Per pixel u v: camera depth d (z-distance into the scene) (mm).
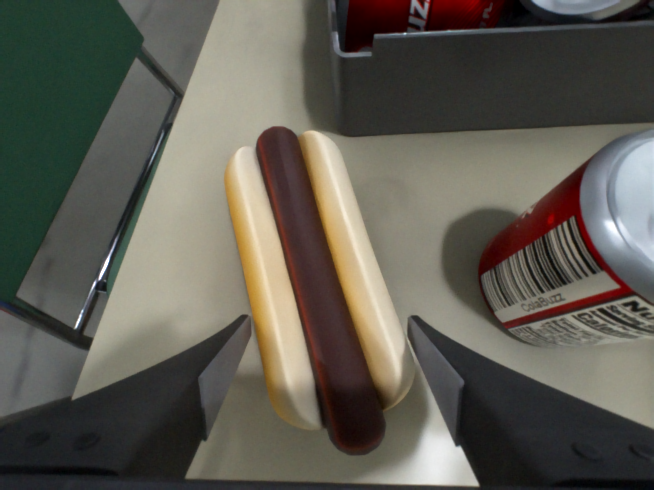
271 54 250
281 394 131
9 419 414
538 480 61
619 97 196
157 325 186
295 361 138
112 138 1138
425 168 214
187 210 209
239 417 170
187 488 51
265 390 174
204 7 1335
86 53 435
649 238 100
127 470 64
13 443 68
